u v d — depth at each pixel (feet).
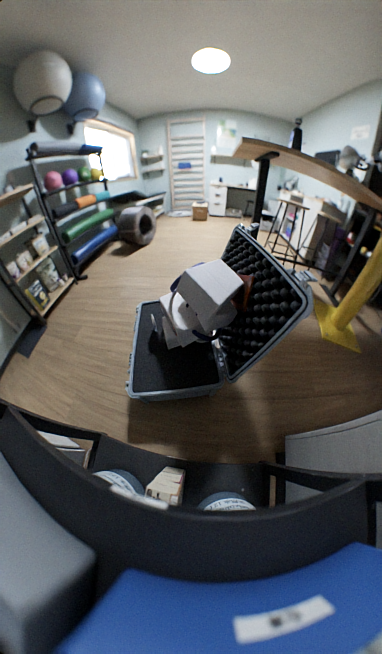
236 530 0.267
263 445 1.618
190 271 1.196
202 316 1.283
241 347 1.611
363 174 1.649
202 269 1.294
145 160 7.535
